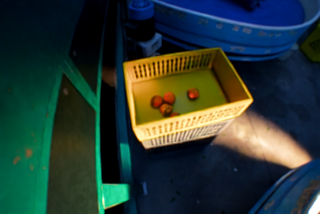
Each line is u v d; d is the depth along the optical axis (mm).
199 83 823
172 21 1059
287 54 1896
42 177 195
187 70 841
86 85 437
